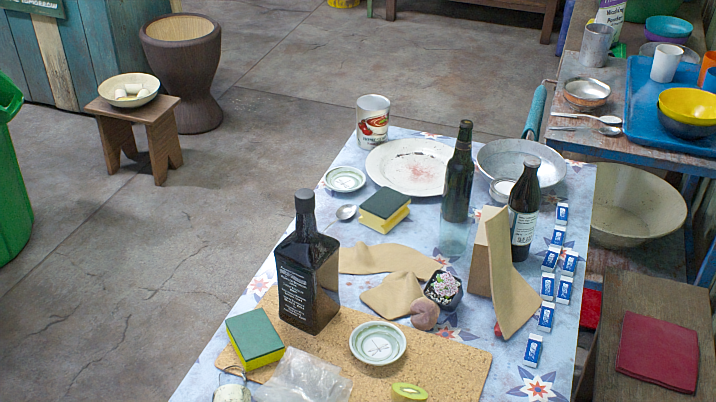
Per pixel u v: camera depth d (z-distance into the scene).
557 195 1.529
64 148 3.009
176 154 2.863
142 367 2.047
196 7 4.374
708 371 1.530
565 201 1.511
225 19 4.224
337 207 1.478
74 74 3.092
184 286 2.328
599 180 2.237
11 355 2.075
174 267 2.404
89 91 3.121
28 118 3.211
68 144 3.036
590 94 1.885
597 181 2.236
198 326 2.183
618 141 1.723
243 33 4.056
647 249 2.066
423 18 4.293
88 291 2.300
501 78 3.639
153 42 2.826
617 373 1.520
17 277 2.348
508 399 1.083
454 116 3.301
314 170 2.907
